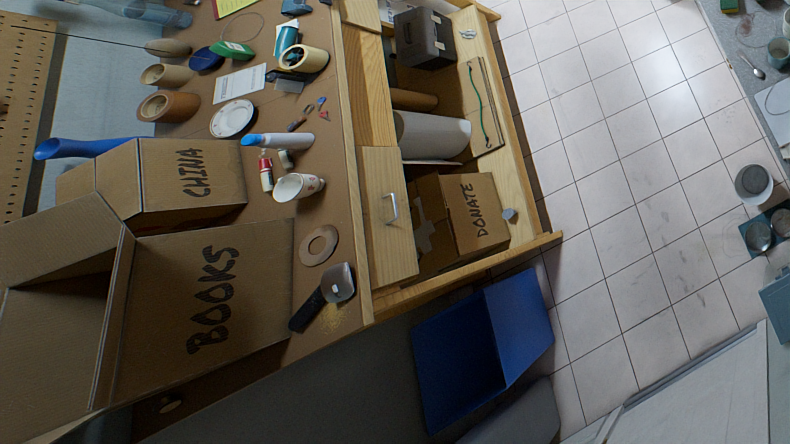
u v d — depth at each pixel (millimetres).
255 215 855
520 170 1565
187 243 688
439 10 1907
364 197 907
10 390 586
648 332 1487
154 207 734
